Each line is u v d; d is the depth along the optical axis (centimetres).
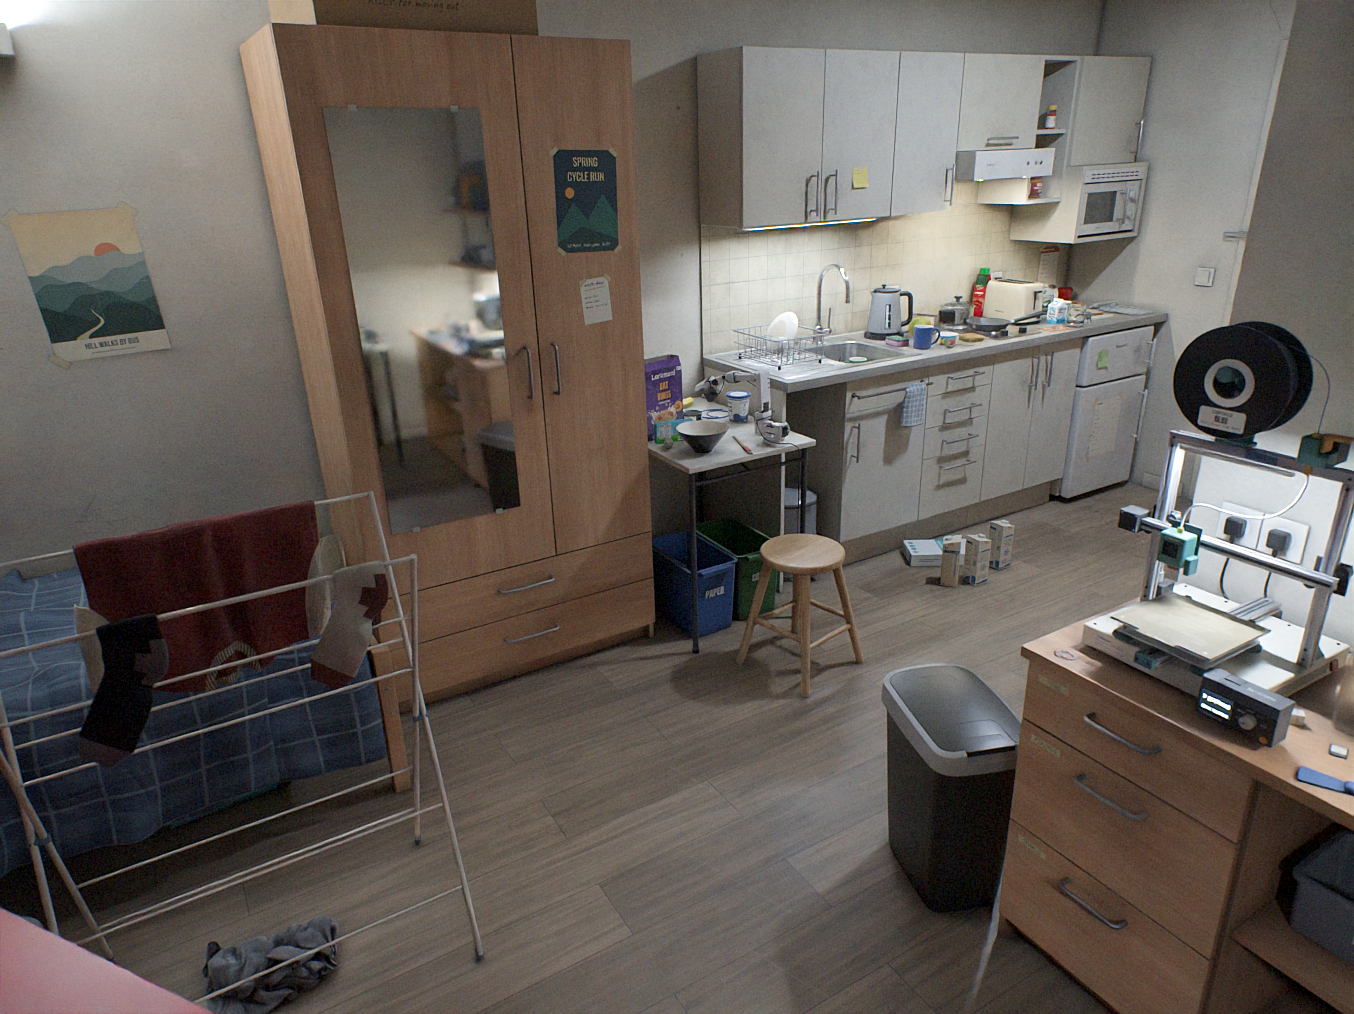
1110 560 400.0
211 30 268.7
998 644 335.3
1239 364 157.9
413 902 226.8
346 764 252.2
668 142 353.5
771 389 352.3
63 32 252.3
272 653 171.9
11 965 105.8
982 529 435.9
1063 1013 193.8
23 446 275.5
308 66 230.3
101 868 241.9
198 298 287.1
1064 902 190.5
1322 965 155.8
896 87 364.0
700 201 367.3
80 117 259.3
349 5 237.2
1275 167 175.7
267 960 201.2
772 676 318.7
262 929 220.7
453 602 296.3
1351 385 172.5
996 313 445.3
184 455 298.4
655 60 340.9
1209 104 419.2
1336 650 169.4
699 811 254.5
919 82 369.1
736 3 351.0
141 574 185.8
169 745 223.7
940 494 412.4
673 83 347.4
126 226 272.0
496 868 236.5
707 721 294.5
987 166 387.5
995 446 422.2
